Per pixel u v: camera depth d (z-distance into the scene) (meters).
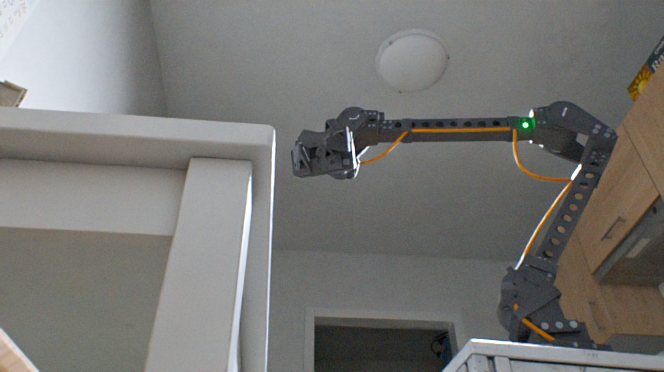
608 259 2.522
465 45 2.594
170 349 0.399
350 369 5.135
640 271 2.522
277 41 2.565
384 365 5.196
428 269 3.855
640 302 2.557
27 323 0.775
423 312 3.608
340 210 3.514
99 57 1.812
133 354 0.854
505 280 0.800
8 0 1.188
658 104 2.225
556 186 3.364
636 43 2.598
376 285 3.724
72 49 1.586
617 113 2.925
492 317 3.656
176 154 0.526
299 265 3.764
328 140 0.908
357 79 2.736
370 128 1.056
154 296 0.723
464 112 2.907
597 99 2.851
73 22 1.582
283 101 2.836
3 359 0.222
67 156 0.526
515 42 2.585
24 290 0.708
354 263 3.822
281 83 2.748
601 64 2.686
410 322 3.590
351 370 5.129
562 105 1.027
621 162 2.447
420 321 3.581
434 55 2.544
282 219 3.577
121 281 0.695
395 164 3.200
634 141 2.364
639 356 0.590
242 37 2.546
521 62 2.671
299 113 2.898
